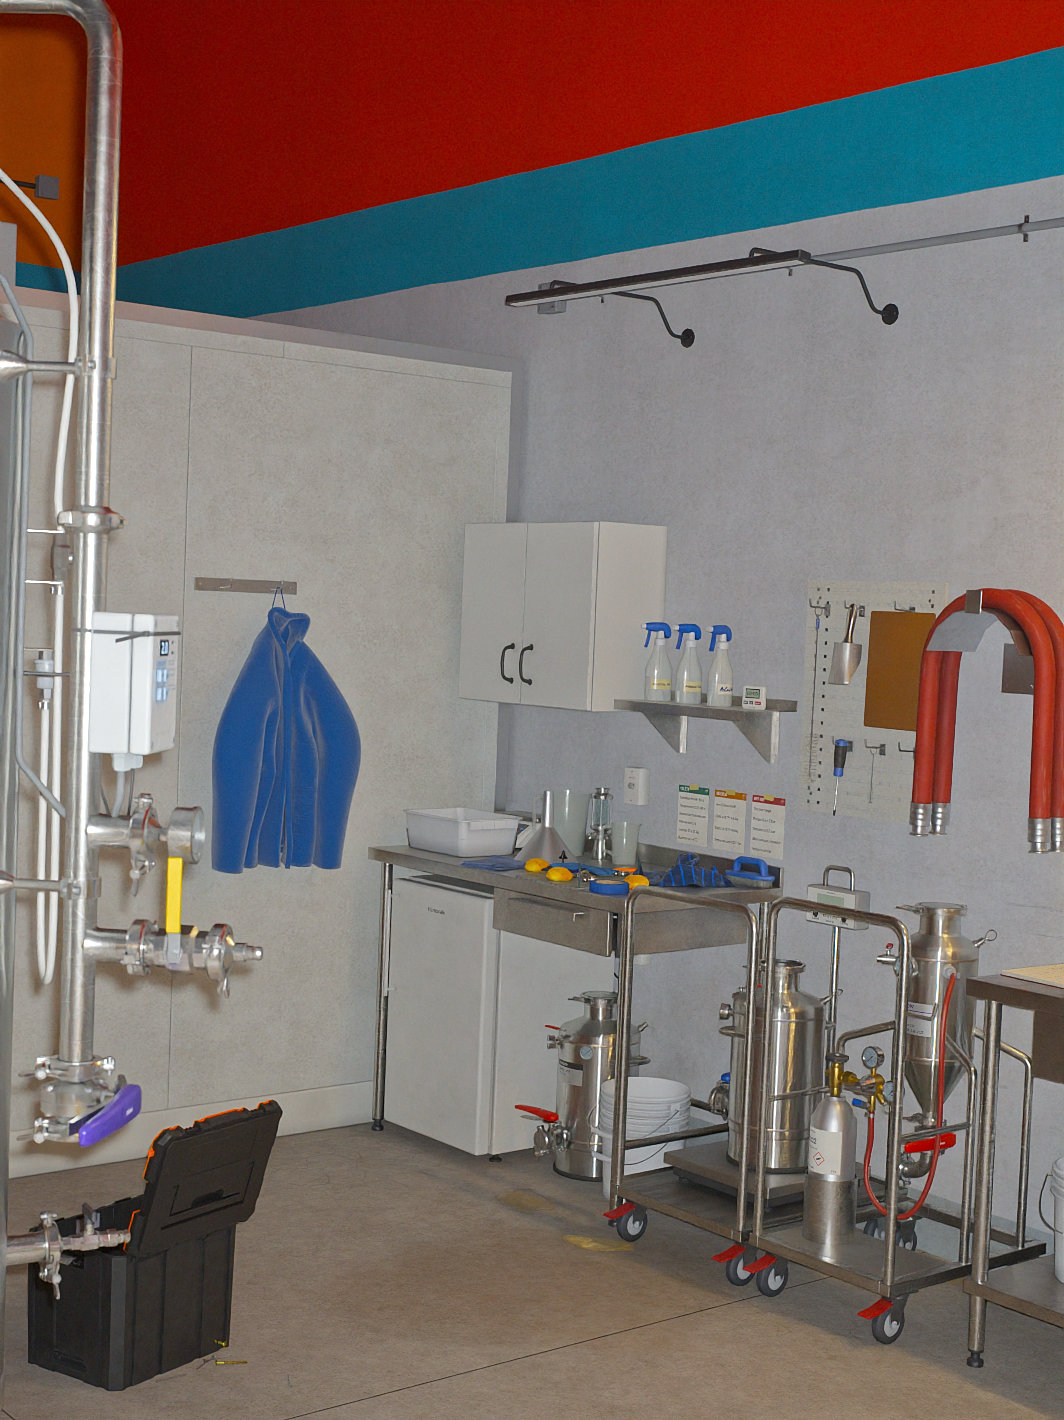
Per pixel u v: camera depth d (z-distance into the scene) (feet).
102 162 7.205
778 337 19.164
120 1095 7.275
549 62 21.861
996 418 17.148
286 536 20.343
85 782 7.323
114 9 29.848
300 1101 20.807
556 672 20.222
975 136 17.322
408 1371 14.494
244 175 26.913
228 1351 14.738
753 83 19.423
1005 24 17.071
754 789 19.420
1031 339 16.863
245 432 19.962
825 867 18.695
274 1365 14.504
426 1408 13.838
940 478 17.625
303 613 20.057
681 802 20.219
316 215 25.522
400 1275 16.566
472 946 19.816
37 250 29.872
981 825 17.277
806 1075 17.323
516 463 22.148
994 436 17.165
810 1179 16.245
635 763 20.771
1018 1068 16.973
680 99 20.231
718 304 19.804
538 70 22.010
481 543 21.195
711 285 19.882
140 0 29.210
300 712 20.063
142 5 29.162
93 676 7.175
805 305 18.889
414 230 23.844
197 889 19.960
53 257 30.040
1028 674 16.878
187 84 28.125
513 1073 20.003
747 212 19.488
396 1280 16.439
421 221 23.732
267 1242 17.277
